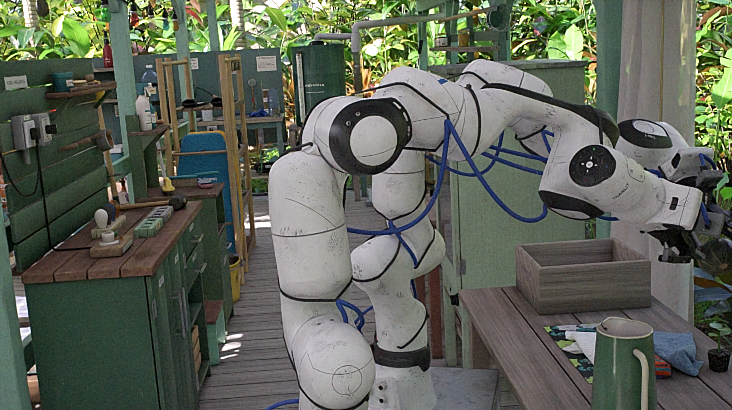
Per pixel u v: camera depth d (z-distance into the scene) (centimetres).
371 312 468.8
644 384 136.1
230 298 464.8
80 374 269.8
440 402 177.9
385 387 172.5
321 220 113.1
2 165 255.9
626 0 280.2
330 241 114.2
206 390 373.2
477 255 322.7
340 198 116.6
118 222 320.5
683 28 248.1
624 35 282.1
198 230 367.6
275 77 840.7
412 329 170.4
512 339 196.7
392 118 109.3
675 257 134.2
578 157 122.1
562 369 179.2
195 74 835.9
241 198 559.4
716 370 171.3
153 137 420.2
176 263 310.4
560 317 210.1
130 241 289.5
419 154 163.8
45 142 280.0
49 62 303.2
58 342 267.2
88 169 343.9
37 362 268.2
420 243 169.8
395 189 163.4
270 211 115.6
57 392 270.6
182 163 528.7
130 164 422.2
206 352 386.1
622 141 157.4
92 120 354.7
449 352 382.9
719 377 168.8
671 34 253.4
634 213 124.8
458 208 318.8
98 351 268.6
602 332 143.0
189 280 336.1
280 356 409.5
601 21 301.6
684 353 170.9
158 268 277.7
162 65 509.9
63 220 307.2
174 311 300.4
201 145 527.0
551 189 128.7
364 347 112.9
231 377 386.5
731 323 415.2
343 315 117.9
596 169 119.5
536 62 318.2
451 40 620.8
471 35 531.0
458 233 320.7
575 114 128.9
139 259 271.7
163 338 278.3
